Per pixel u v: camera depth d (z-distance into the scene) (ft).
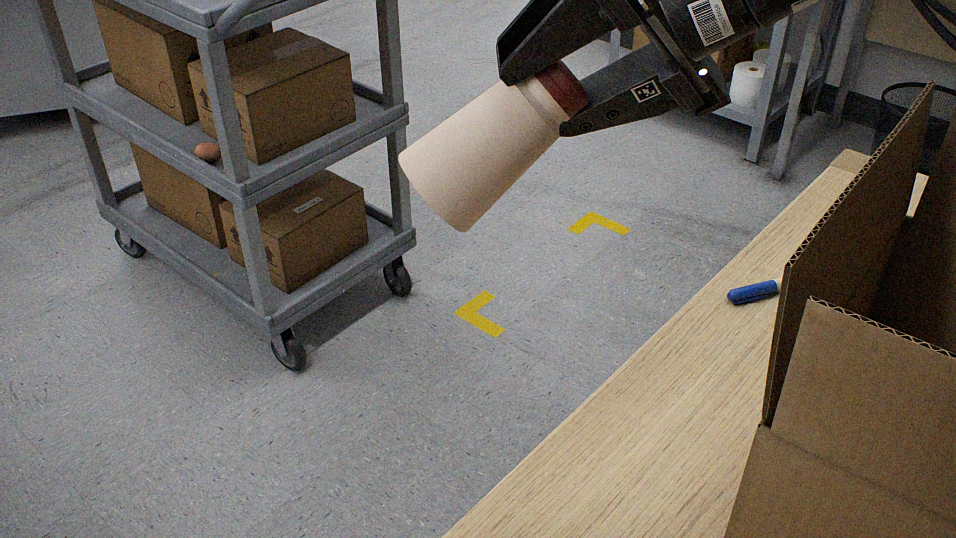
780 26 7.994
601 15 1.429
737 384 2.350
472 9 12.210
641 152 9.071
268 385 6.419
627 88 1.614
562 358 6.635
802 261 1.390
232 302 6.313
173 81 5.936
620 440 2.196
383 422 6.129
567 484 2.088
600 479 2.100
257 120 5.533
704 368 2.399
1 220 8.129
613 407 2.285
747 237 7.870
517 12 12.116
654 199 8.368
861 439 1.398
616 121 1.691
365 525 5.450
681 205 8.284
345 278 6.509
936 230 2.027
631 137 9.322
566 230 7.966
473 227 8.009
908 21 8.438
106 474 5.771
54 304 7.160
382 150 9.122
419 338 6.819
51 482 5.719
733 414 2.264
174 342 6.791
